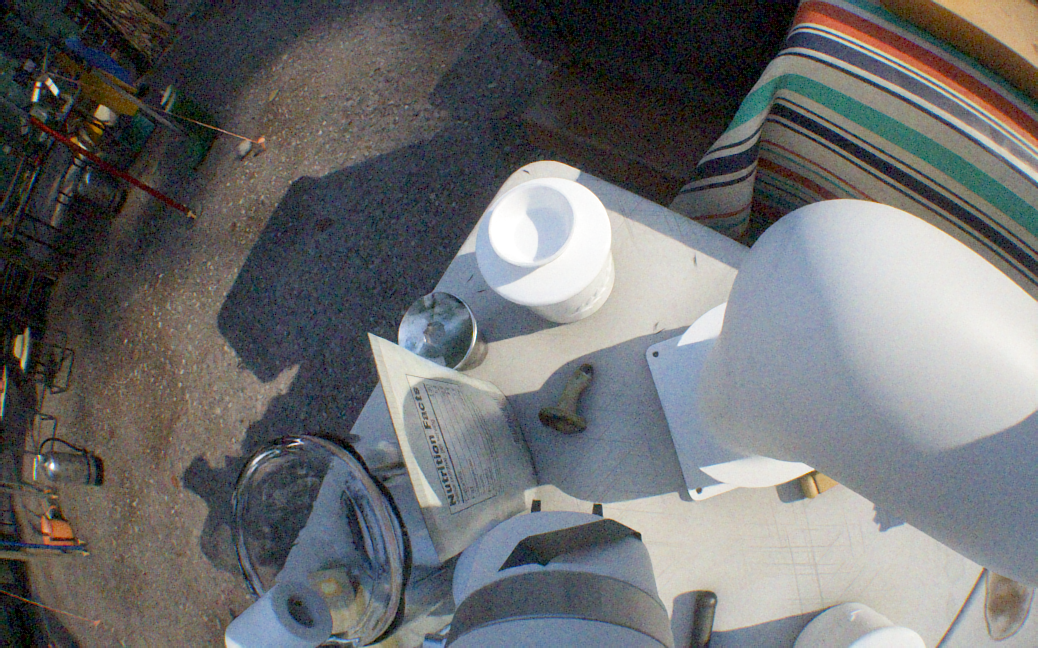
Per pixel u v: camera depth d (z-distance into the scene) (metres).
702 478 0.328
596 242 0.313
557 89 0.689
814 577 0.283
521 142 1.402
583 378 0.363
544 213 0.328
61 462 1.395
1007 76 0.199
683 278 0.379
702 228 0.386
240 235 1.682
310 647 0.190
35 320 2.422
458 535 0.223
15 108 0.748
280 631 0.182
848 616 0.237
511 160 1.385
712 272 0.374
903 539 0.267
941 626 0.225
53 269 2.614
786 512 0.307
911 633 0.181
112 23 2.384
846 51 0.248
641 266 0.391
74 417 1.925
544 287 0.314
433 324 0.360
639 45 0.548
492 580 0.130
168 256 1.853
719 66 0.492
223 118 2.040
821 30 0.257
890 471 0.085
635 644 0.101
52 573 1.797
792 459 0.154
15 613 1.845
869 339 0.082
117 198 2.191
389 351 0.253
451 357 0.343
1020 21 0.205
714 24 0.426
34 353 2.479
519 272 0.320
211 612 1.264
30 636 1.904
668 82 0.597
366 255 1.441
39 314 2.538
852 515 0.289
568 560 0.147
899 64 0.234
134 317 1.851
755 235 0.586
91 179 1.945
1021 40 0.203
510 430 0.340
